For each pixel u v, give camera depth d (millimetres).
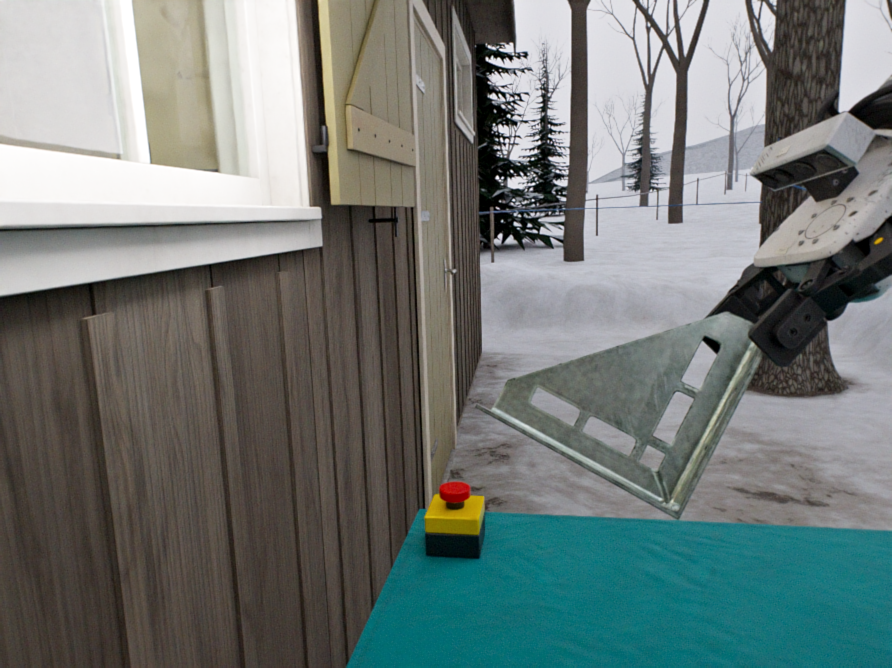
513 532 888
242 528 989
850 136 410
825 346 4627
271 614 1115
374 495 1855
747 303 493
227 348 945
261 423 1079
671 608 710
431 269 2948
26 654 578
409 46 2382
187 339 849
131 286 731
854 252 426
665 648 646
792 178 465
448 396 3523
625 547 840
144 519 752
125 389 719
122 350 714
